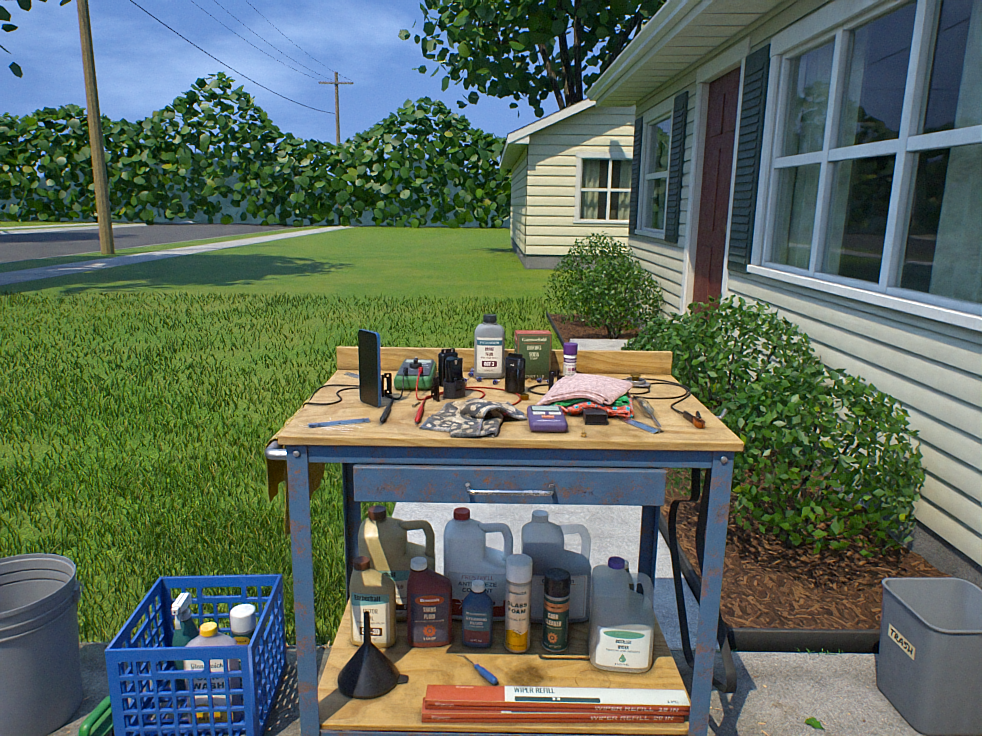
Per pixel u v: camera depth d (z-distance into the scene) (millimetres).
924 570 2564
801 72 4039
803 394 2442
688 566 2509
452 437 1331
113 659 1622
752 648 2145
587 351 1847
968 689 1737
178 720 1671
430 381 1657
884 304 2870
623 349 4416
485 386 1709
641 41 5370
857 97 3574
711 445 1330
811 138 4018
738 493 2544
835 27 3411
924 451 2638
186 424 4078
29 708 1691
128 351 6094
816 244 3573
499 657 1717
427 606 1723
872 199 7984
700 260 5605
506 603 1729
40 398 4635
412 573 1716
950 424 2508
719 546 1388
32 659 1672
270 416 4331
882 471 2353
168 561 2531
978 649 1707
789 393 2686
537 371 1776
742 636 2136
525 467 1355
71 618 1769
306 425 1391
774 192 4158
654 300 6449
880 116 7788
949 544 2503
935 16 2717
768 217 4191
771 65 4091
